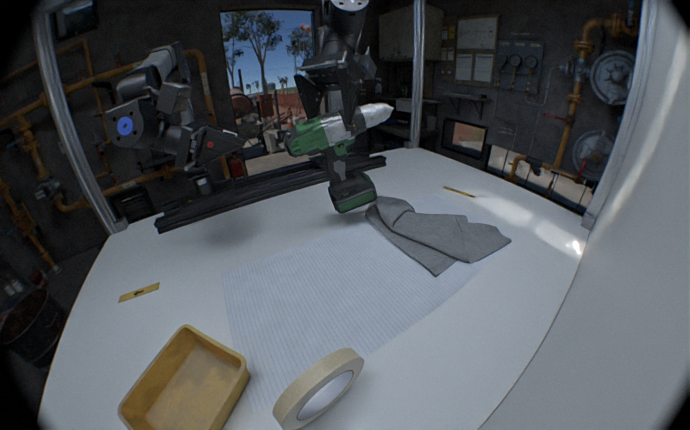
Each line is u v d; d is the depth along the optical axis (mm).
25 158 837
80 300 298
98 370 194
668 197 80
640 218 128
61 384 143
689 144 59
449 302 350
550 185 1391
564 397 86
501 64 1460
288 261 451
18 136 723
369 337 307
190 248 483
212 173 2171
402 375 254
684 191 59
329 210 619
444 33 1806
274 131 5787
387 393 234
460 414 199
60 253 1334
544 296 329
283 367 265
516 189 709
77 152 374
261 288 388
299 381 162
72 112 1050
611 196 359
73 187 1284
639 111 284
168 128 292
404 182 763
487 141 1946
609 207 330
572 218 537
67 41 748
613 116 918
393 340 300
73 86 862
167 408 184
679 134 76
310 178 741
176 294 360
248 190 664
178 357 239
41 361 370
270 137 3694
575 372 98
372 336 308
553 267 385
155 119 258
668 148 97
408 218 543
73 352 199
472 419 191
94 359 206
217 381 233
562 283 345
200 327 307
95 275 371
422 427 193
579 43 813
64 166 1160
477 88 1821
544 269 385
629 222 159
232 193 634
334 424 202
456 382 236
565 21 920
